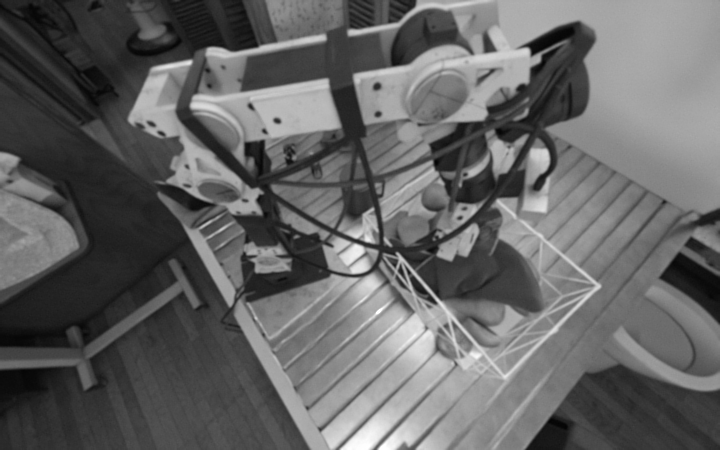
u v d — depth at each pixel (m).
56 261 0.757
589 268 0.600
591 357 0.521
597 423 1.157
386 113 0.206
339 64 0.184
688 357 0.934
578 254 0.616
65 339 1.441
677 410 1.163
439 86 0.177
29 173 0.790
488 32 0.209
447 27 0.161
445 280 0.500
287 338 0.570
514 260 0.487
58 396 1.317
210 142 0.207
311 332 0.570
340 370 0.534
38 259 0.760
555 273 0.599
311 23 1.335
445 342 0.516
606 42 0.581
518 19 0.683
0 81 0.769
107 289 1.434
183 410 1.262
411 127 0.246
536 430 0.474
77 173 1.035
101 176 1.103
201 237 0.694
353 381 0.524
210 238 0.694
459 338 0.511
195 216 0.681
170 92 0.218
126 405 1.284
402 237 0.519
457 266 0.496
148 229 1.411
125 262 1.422
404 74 0.177
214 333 1.414
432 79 0.172
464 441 0.473
